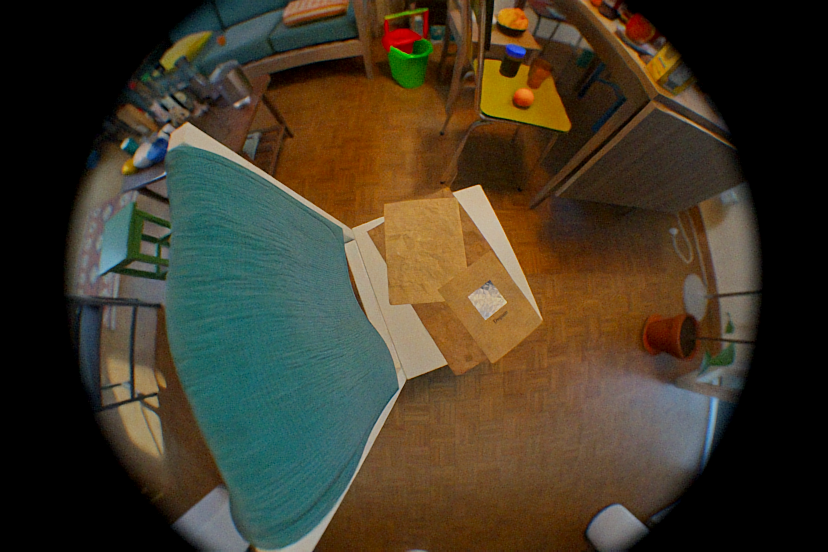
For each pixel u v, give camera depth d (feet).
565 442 2.674
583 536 2.270
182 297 0.351
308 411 0.492
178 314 0.335
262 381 0.427
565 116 1.928
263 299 0.527
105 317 3.024
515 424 2.760
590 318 2.996
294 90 3.872
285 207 0.839
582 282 3.092
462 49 2.318
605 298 3.043
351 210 3.317
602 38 1.199
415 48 3.355
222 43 2.569
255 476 0.305
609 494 2.423
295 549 0.282
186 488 2.460
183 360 0.314
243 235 0.535
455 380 2.892
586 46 3.912
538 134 3.570
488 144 3.513
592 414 2.733
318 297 0.876
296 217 0.921
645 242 3.200
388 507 2.547
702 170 1.315
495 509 2.505
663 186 1.763
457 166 3.432
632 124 1.144
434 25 4.017
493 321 1.574
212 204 0.464
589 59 3.736
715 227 2.775
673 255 3.153
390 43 2.986
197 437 2.685
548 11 2.493
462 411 2.815
